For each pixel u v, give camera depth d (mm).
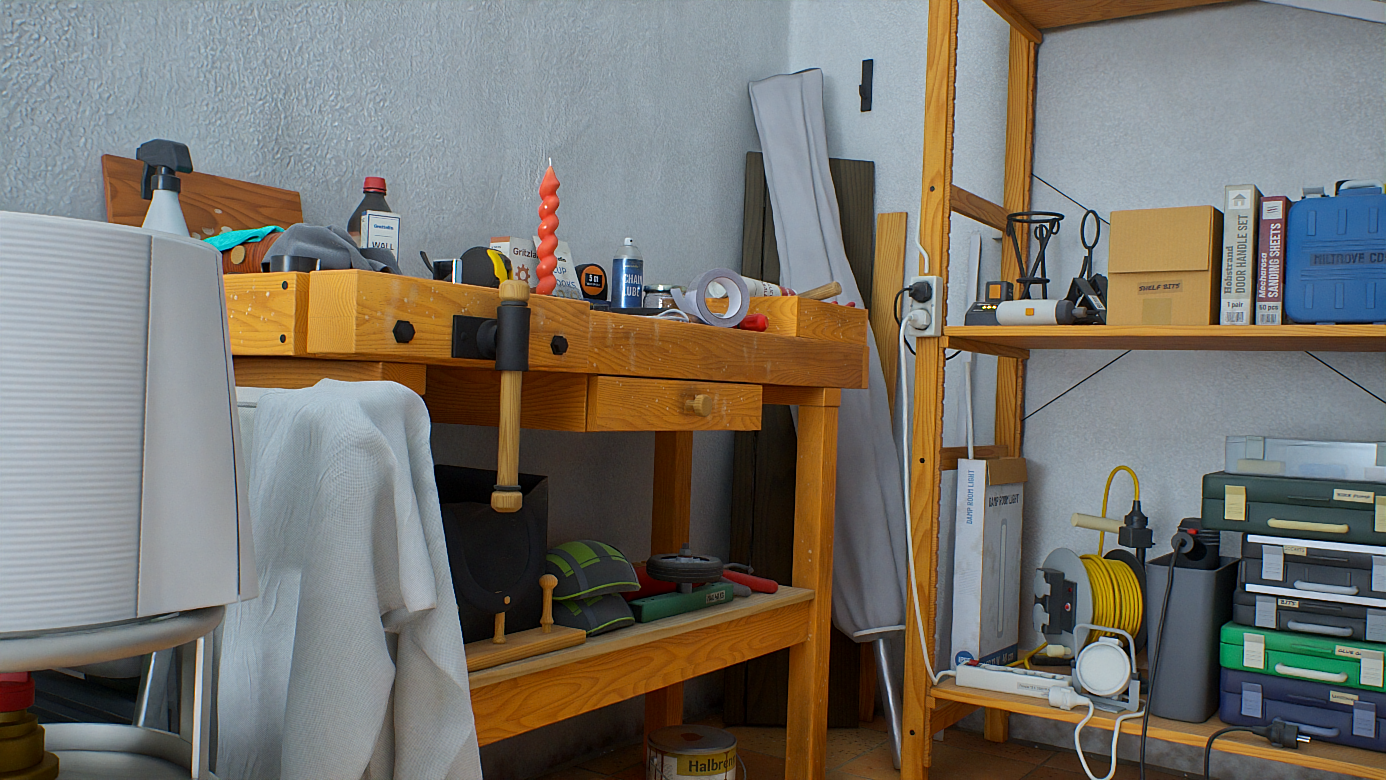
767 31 2901
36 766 734
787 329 2053
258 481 990
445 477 1774
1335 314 1878
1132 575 2271
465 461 2076
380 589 984
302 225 1279
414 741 1013
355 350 1123
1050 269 2614
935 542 2213
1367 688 1870
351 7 1835
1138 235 2054
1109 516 2529
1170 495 2461
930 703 2206
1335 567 1906
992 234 2662
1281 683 1961
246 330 1213
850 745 2536
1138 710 2087
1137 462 2499
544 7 2212
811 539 2149
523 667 1482
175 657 1113
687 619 1814
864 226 2820
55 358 651
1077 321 2328
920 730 2211
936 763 2432
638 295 2103
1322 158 2315
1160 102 2489
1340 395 2289
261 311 1199
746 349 1900
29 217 644
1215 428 2414
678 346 1737
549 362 1359
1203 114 2439
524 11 2166
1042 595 2294
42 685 1207
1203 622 1998
